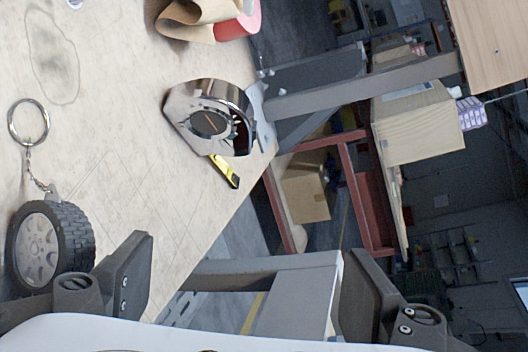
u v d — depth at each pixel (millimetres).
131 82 260
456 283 5497
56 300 75
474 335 4456
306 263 321
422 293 5107
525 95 6067
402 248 1616
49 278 121
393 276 5803
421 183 7890
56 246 125
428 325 76
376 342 84
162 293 207
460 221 7173
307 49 4725
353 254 118
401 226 1677
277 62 3319
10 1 184
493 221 6696
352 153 5684
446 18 7784
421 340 70
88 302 77
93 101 220
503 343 4217
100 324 61
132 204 217
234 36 411
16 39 181
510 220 6501
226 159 349
